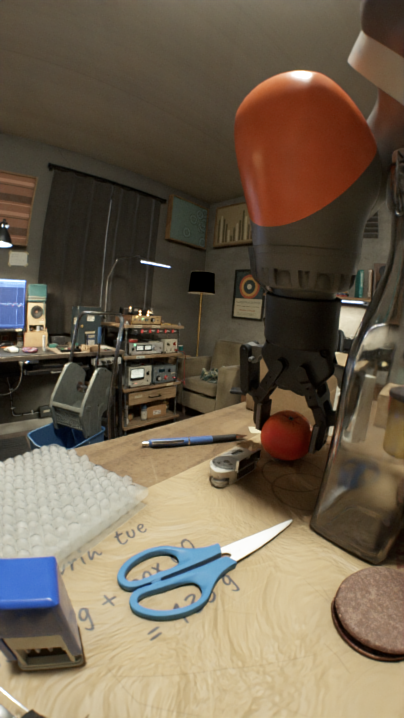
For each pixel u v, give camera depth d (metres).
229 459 0.279
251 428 0.412
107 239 2.293
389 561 0.148
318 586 0.136
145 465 0.284
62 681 0.063
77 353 1.699
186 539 0.181
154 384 2.356
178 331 2.487
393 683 0.061
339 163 0.166
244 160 0.204
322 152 0.162
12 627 0.059
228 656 0.091
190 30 0.776
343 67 0.889
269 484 0.264
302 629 0.106
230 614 0.118
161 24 0.729
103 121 1.520
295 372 0.271
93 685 0.065
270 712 0.060
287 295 0.242
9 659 0.057
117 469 0.268
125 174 2.322
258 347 0.312
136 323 2.138
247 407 0.501
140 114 1.480
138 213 2.504
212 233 3.242
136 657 0.086
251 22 0.708
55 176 1.816
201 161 2.176
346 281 0.218
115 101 1.312
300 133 0.159
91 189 2.062
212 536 0.186
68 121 1.453
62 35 0.694
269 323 0.262
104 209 2.197
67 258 2.074
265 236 0.220
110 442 0.326
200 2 0.606
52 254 1.954
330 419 0.268
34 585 0.071
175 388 2.525
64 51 0.805
